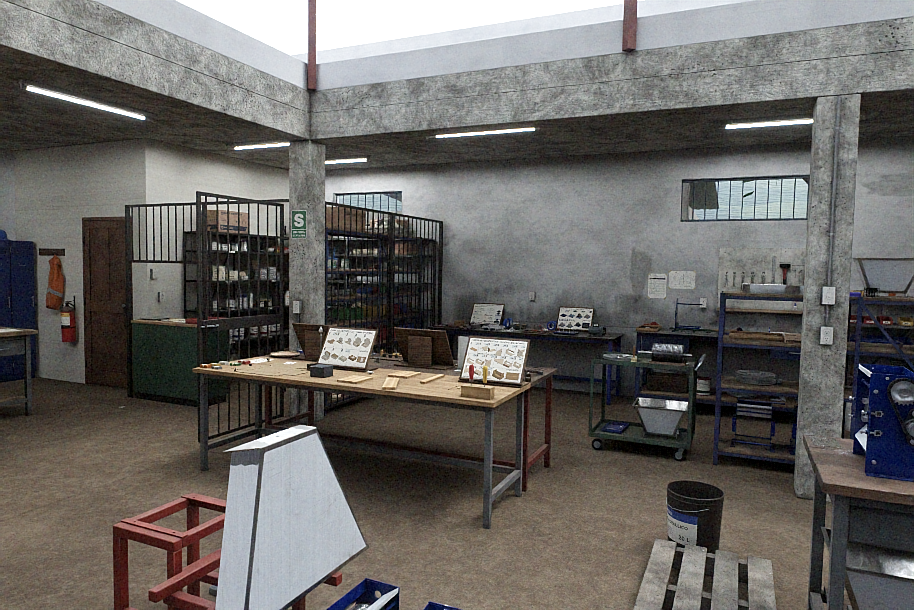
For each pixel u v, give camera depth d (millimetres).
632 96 4646
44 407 6562
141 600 2864
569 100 4844
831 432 4213
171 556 2323
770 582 2895
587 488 4431
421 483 4473
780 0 4215
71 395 7166
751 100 4317
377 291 7170
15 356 7937
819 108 4151
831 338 4149
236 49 4997
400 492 4288
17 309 7936
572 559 3345
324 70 5778
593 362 5311
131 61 4153
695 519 3300
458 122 5242
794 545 3566
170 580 2232
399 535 3604
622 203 7635
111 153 7464
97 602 2841
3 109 5950
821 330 4171
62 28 3727
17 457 4894
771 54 4253
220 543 3460
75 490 4216
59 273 7912
